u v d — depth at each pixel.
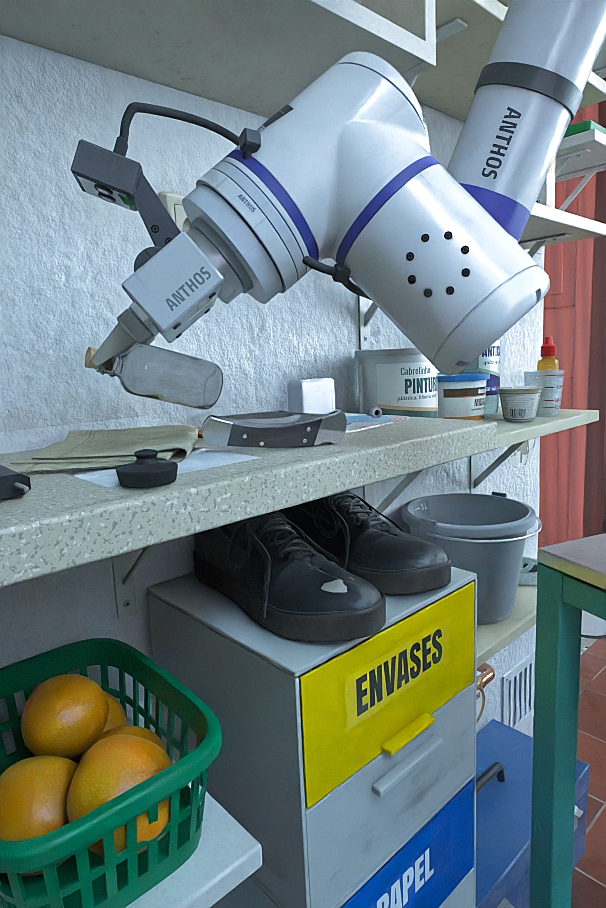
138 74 0.580
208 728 0.433
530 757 1.096
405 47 0.556
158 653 0.629
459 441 0.551
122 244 0.593
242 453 0.471
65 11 0.472
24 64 0.516
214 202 0.380
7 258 0.521
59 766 0.432
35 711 0.458
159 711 0.512
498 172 0.477
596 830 1.148
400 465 0.491
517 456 1.219
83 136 0.556
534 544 1.318
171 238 0.404
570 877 0.642
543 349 0.995
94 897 0.403
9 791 0.411
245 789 0.529
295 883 0.489
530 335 1.212
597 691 1.605
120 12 0.476
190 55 0.549
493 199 0.483
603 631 1.890
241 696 0.510
